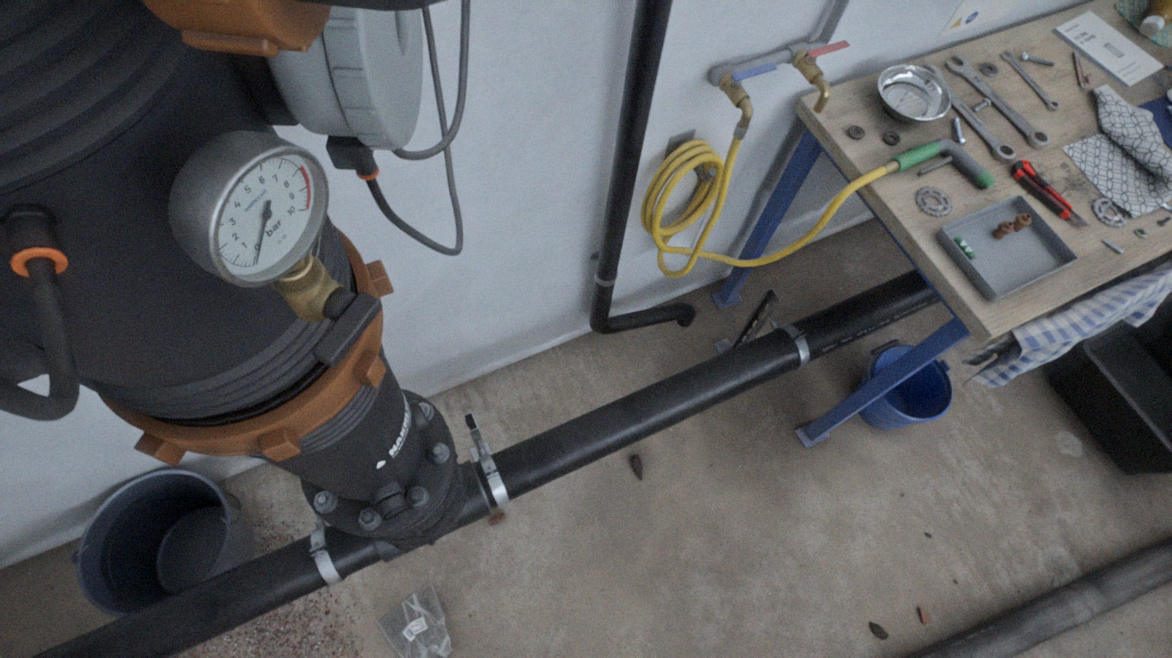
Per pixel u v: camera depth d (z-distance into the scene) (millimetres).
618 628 1549
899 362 1329
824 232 2092
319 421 490
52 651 1129
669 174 1224
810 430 1779
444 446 904
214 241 235
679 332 1929
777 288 2028
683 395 1426
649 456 1748
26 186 232
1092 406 1830
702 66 1081
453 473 940
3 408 176
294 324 410
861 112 1260
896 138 1225
